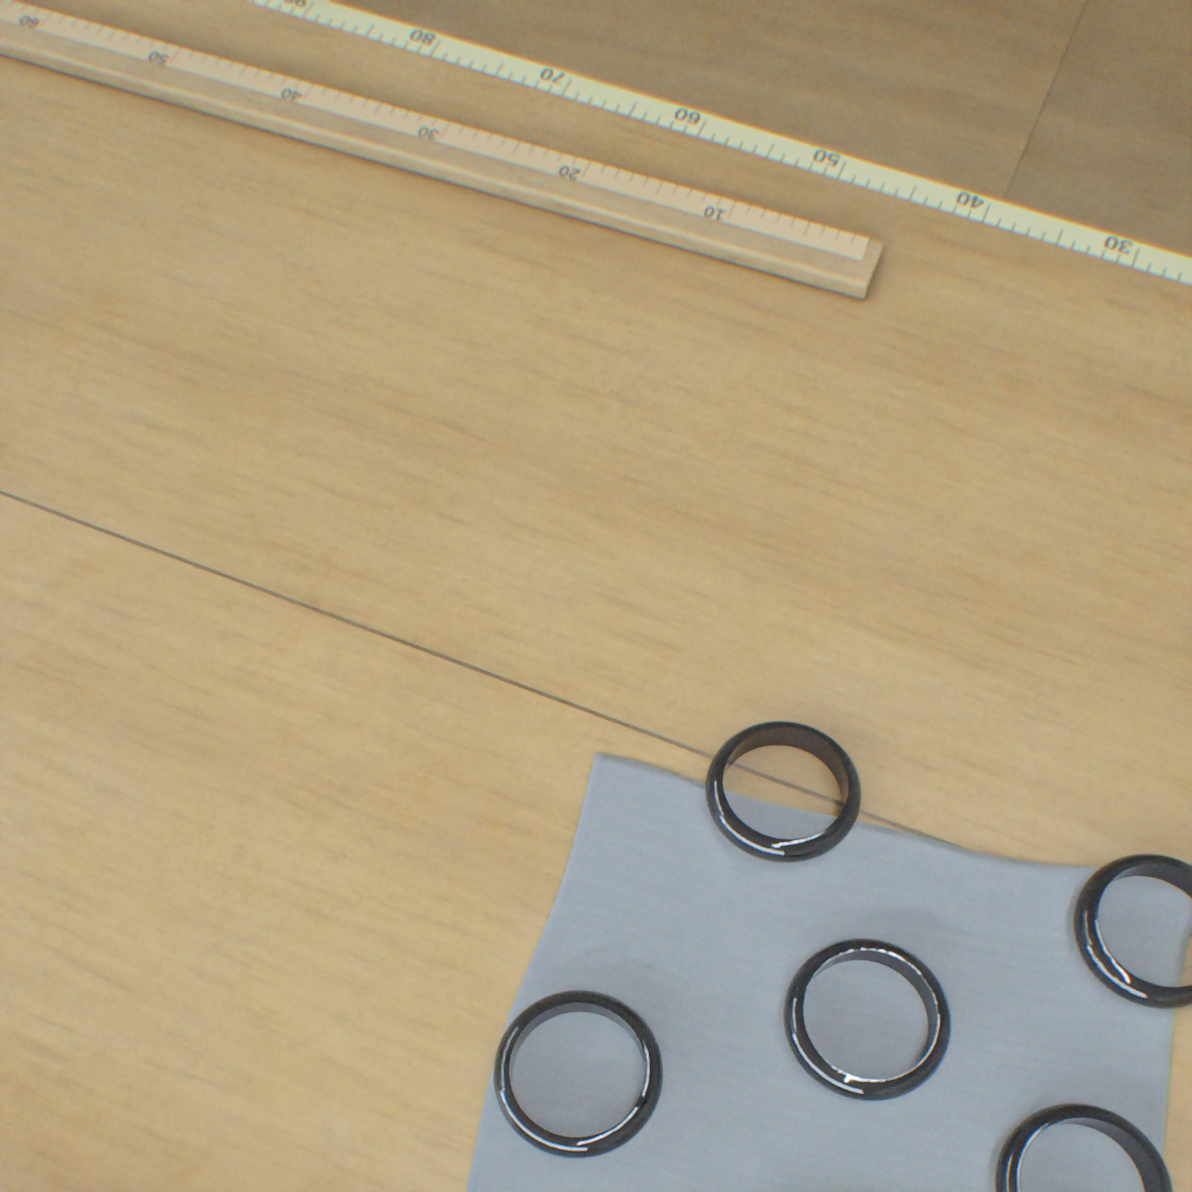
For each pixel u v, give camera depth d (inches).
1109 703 24.11
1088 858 22.95
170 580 25.04
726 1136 21.09
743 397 26.73
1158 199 62.17
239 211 28.60
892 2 67.24
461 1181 20.84
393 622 24.71
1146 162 63.07
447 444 26.26
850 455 26.19
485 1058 21.59
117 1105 21.28
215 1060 21.56
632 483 25.92
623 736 23.82
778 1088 21.38
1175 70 65.44
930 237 28.38
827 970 22.14
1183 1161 21.00
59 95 29.92
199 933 22.38
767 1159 20.96
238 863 22.87
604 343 27.25
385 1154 21.00
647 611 24.82
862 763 23.63
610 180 28.31
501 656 24.44
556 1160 20.93
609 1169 20.88
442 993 22.00
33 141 29.37
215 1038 21.70
